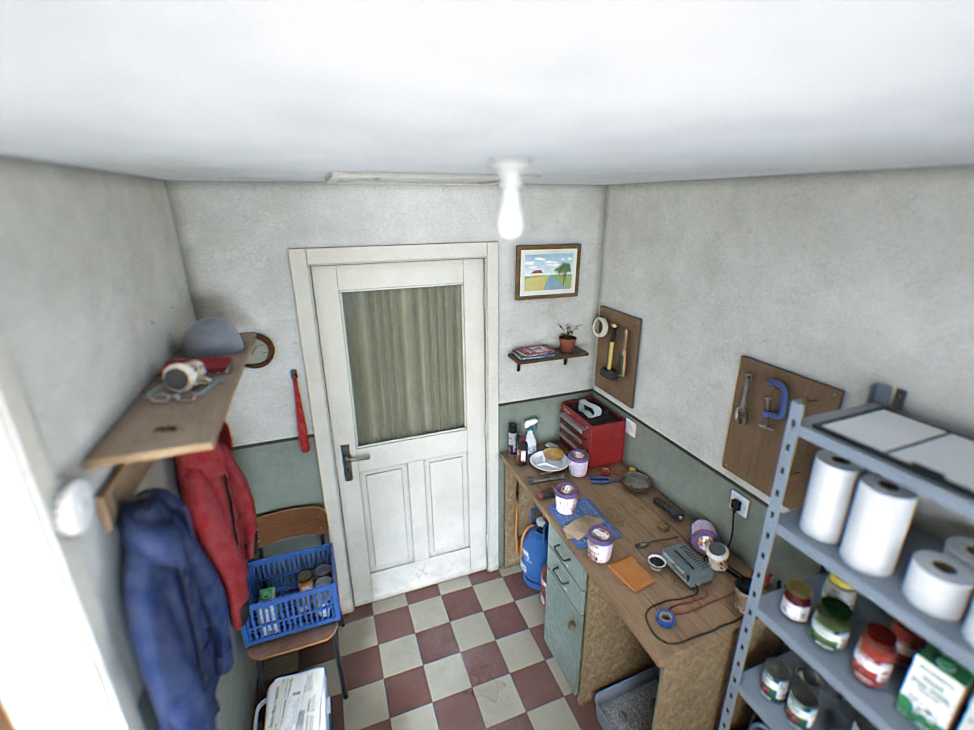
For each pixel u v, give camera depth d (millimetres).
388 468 2557
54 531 830
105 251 1202
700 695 1666
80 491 882
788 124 520
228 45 250
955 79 327
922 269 1236
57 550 836
